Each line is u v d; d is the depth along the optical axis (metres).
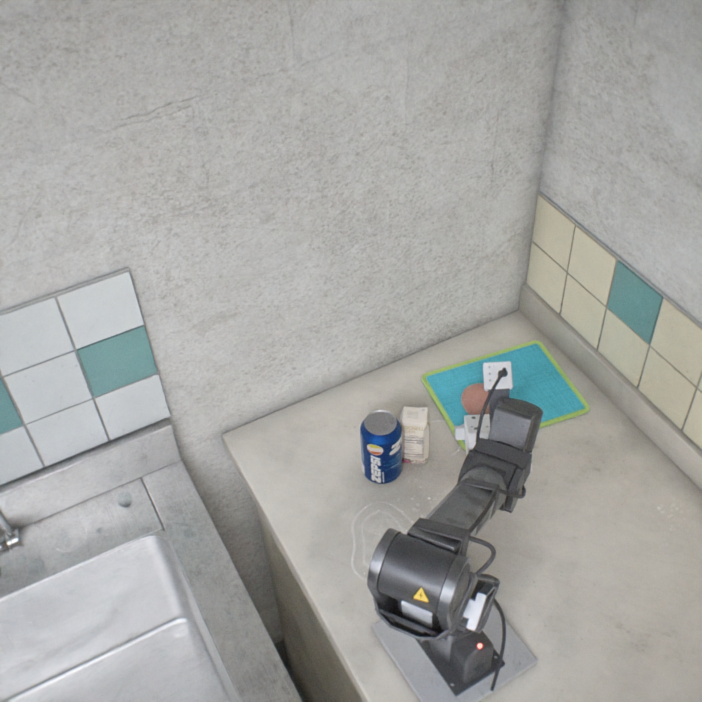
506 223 1.492
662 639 1.189
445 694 1.140
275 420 1.491
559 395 1.498
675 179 1.181
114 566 1.350
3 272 1.096
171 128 1.082
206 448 1.485
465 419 1.279
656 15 1.105
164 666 1.465
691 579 1.250
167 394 1.362
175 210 1.159
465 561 0.820
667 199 1.209
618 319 1.399
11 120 0.982
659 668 1.162
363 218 1.328
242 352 1.383
